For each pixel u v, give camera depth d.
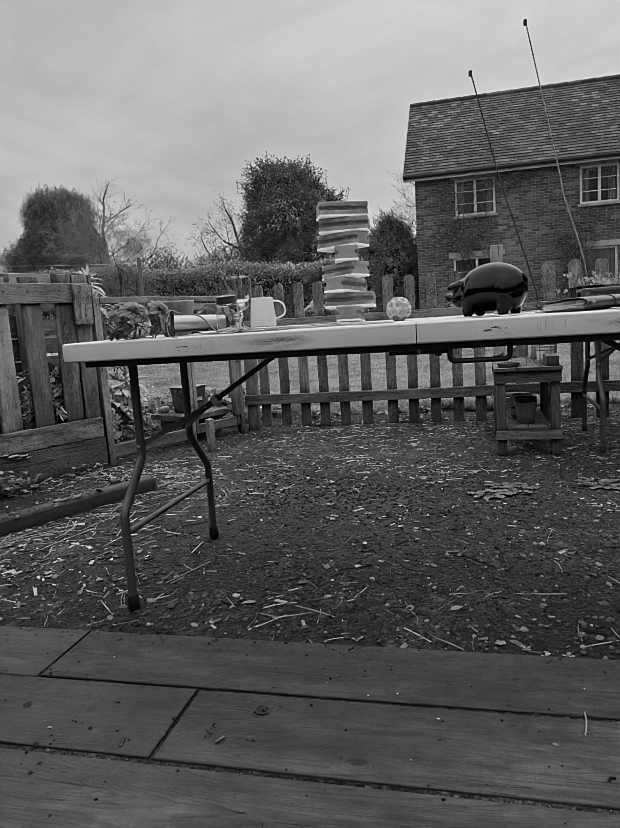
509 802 1.064
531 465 3.216
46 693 1.467
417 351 1.563
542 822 1.012
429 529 2.383
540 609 1.716
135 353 1.675
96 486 3.379
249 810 1.077
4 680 1.534
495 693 1.354
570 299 1.604
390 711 1.316
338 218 2.045
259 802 1.093
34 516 2.748
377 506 2.700
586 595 1.780
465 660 1.487
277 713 1.335
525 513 2.503
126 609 1.885
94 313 3.784
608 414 4.287
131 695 1.436
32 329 3.506
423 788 1.106
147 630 1.749
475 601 1.782
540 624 1.630
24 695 1.464
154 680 1.491
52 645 1.693
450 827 1.014
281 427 4.804
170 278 22.236
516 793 1.076
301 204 27.436
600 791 1.068
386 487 2.994
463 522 2.438
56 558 2.334
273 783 1.136
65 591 2.043
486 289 1.715
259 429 4.803
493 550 2.150
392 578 1.968
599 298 1.559
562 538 2.212
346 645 1.590
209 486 2.419
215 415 4.668
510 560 2.055
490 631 1.617
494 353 4.374
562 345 10.987
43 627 1.806
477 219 18.905
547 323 1.434
